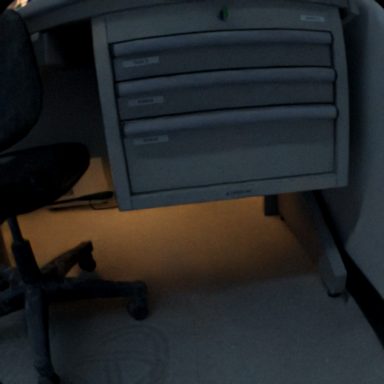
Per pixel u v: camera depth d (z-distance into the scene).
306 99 0.644
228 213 1.500
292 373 0.654
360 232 0.811
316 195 1.126
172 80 0.589
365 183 0.760
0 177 0.586
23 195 0.566
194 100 0.637
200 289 1.003
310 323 0.799
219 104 0.642
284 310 0.865
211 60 0.610
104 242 1.353
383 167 0.662
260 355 0.725
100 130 1.244
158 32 0.575
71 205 1.754
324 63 0.616
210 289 0.997
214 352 0.754
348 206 0.875
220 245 1.242
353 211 0.845
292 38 0.566
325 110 0.619
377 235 0.717
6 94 0.485
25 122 0.527
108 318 0.904
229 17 0.567
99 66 0.592
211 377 0.679
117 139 0.646
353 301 0.845
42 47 0.567
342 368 0.630
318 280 0.967
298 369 0.662
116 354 0.767
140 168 0.681
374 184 0.714
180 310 0.918
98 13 0.542
